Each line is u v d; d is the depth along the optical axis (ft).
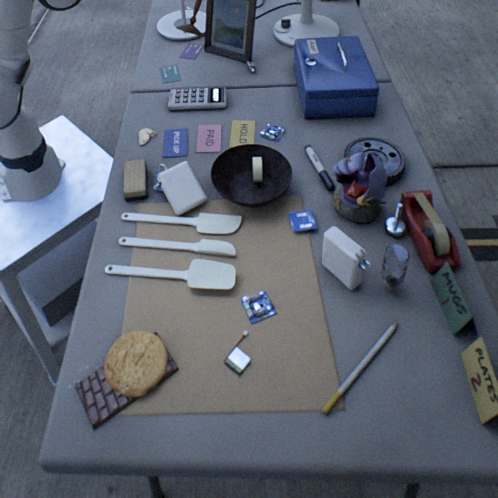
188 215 3.599
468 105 7.872
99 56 10.035
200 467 2.399
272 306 2.976
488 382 2.446
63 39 10.720
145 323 2.981
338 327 2.860
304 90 4.207
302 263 3.207
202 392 2.649
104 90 9.081
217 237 3.426
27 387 5.066
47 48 10.475
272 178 3.788
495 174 6.716
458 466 2.301
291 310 2.964
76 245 5.139
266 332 2.873
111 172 4.024
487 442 2.363
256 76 4.892
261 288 3.095
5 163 4.169
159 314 3.019
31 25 11.369
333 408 2.534
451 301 2.827
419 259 3.157
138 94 4.829
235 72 4.978
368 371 2.659
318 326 2.874
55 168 4.478
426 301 2.935
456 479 2.302
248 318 2.948
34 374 5.162
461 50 9.081
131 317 3.019
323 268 3.167
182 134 4.296
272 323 2.911
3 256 3.910
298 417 2.517
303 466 2.357
